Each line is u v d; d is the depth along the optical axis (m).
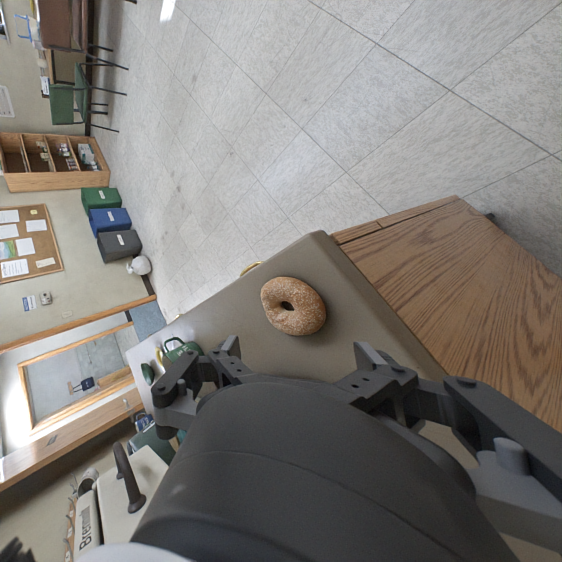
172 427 0.110
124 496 0.237
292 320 0.292
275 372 0.368
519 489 0.057
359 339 0.249
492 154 0.610
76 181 3.362
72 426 1.769
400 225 0.372
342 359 0.270
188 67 1.524
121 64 2.355
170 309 2.687
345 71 0.833
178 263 2.262
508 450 0.061
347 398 0.079
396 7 0.696
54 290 2.604
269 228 1.263
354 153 0.864
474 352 0.252
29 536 0.868
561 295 0.457
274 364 0.366
